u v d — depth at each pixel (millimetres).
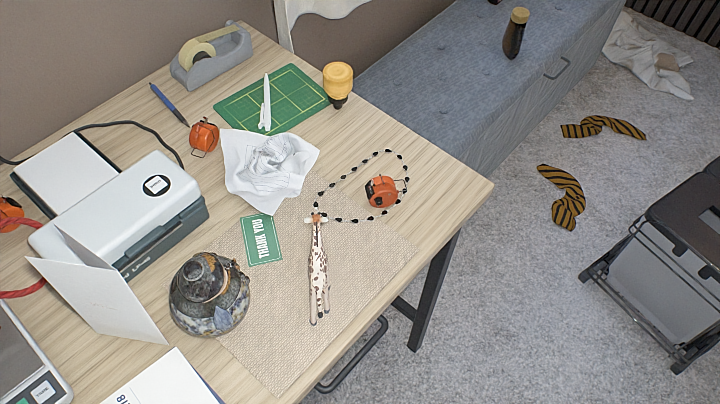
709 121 2043
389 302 796
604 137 1983
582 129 1958
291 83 1022
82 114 990
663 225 1256
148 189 759
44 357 696
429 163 926
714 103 2099
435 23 1621
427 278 1181
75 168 849
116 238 715
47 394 666
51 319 751
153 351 730
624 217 1786
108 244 709
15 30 816
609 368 1499
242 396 700
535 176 1872
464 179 909
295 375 714
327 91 935
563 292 1626
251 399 698
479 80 1486
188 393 676
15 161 904
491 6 1674
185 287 658
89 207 740
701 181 1359
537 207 1799
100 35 928
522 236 1733
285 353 730
